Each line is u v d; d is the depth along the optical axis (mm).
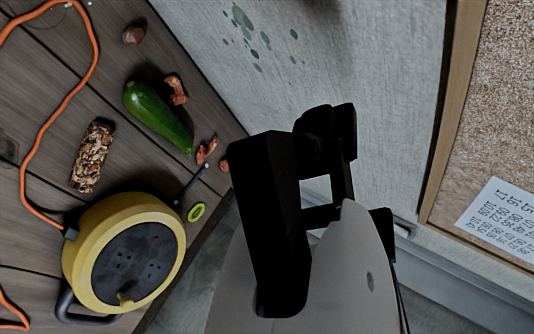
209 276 1916
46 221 414
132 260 499
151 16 428
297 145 95
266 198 77
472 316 1270
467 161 299
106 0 362
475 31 165
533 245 343
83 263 417
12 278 392
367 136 417
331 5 246
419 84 266
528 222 308
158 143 544
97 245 428
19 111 330
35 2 297
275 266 77
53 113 366
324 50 309
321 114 139
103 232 432
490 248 441
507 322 1196
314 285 74
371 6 221
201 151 619
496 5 147
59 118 379
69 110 387
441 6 181
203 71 555
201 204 695
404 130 348
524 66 166
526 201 280
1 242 364
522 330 1160
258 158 77
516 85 182
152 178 563
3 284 384
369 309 71
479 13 153
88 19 350
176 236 568
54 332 486
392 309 90
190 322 1810
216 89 601
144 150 525
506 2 142
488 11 153
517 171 254
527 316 1176
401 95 297
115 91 436
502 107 208
